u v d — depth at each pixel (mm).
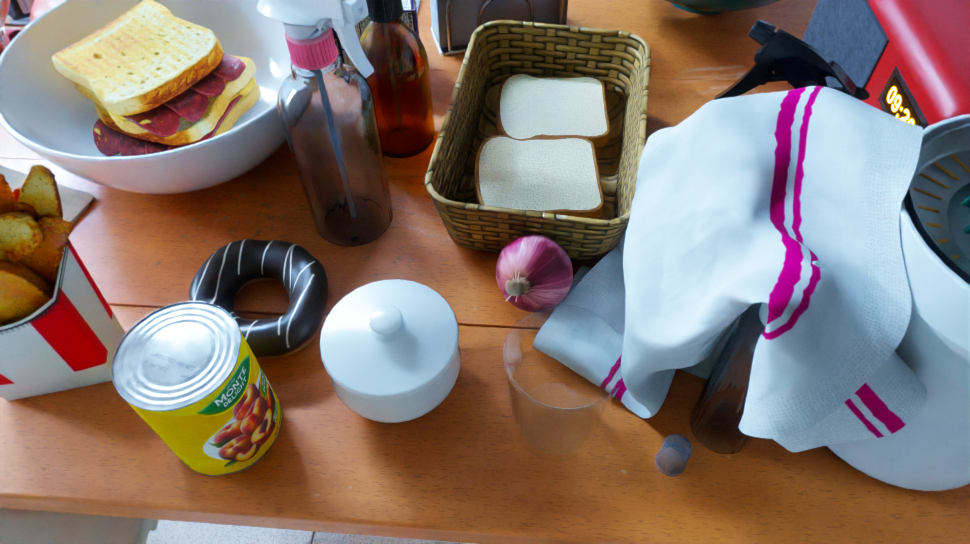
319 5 426
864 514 455
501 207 528
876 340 352
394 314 448
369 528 464
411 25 698
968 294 320
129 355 418
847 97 417
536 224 533
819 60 495
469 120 649
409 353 449
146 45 611
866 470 456
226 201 632
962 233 381
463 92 627
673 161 444
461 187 626
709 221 400
